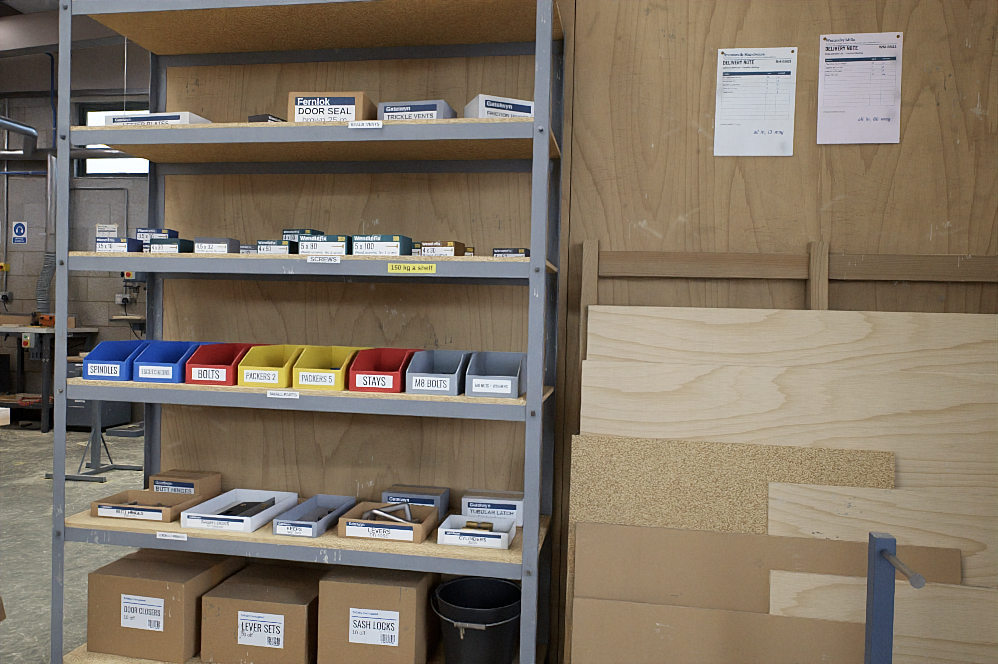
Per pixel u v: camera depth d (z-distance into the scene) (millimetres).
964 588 1681
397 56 2133
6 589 2690
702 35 1997
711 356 1906
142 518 1928
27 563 2965
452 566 1728
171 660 1922
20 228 6673
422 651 1905
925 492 1743
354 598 1839
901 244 1922
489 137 1697
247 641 1911
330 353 2039
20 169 6668
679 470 1844
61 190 1880
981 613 1670
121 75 6485
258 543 1809
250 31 2048
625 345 1945
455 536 1789
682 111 2009
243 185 2226
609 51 2039
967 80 1890
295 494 2096
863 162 1934
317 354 1952
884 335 1843
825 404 1822
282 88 2201
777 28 1965
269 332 2220
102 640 1964
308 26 2002
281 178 2206
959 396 1774
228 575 2116
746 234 1986
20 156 6473
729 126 1986
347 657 1844
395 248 1783
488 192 2102
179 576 1960
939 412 1778
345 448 2186
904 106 1915
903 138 1917
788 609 1736
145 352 1929
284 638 1894
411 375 1766
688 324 1924
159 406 2281
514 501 1965
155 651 1932
